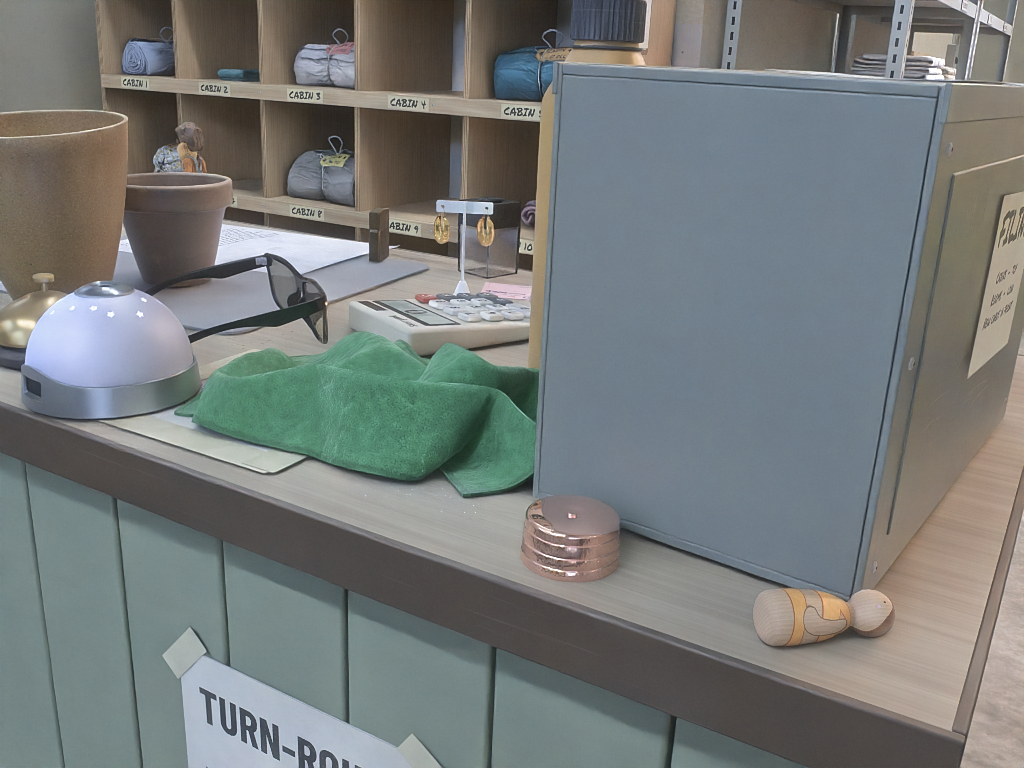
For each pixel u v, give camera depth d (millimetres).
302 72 2725
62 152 754
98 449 582
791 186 402
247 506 524
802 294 410
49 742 766
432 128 2829
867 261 391
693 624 420
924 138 367
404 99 2446
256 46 3079
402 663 532
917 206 375
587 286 472
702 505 462
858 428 409
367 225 2608
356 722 565
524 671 488
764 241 414
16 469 689
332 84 2710
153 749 688
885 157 377
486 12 2355
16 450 630
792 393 423
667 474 470
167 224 897
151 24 3123
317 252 1121
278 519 513
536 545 451
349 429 552
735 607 434
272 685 598
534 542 452
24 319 692
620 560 471
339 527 491
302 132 2856
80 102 3430
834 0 3310
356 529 488
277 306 885
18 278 802
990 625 428
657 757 458
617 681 425
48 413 607
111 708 703
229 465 556
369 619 537
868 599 409
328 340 802
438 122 2848
